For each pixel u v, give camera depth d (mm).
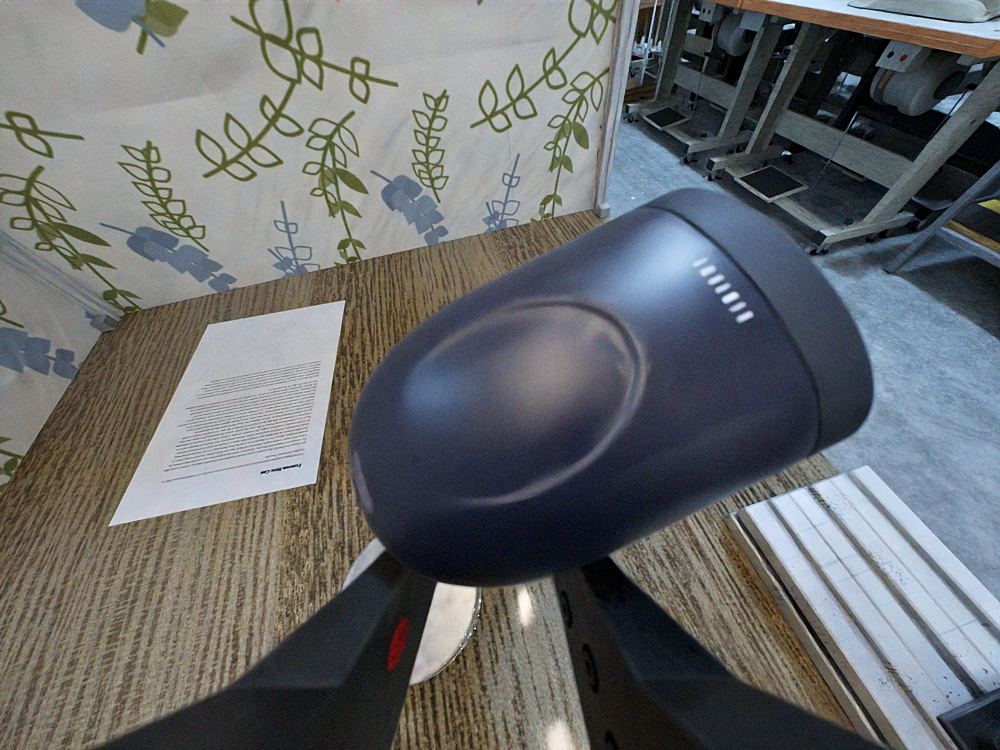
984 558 862
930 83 1212
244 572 289
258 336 460
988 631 210
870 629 209
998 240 1204
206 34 323
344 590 63
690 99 2699
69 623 275
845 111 1939
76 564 302
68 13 292
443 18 359
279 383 409
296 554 294
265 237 482
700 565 269
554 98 446
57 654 263
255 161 410
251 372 422
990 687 191
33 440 384
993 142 1535
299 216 472
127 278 473
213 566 293
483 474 53
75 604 283
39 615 280
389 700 64
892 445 1048
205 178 409
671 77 2541
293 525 309
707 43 2807
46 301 433
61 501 338
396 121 418
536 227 572
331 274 533
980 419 1077
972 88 1449
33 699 248
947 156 1293
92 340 473
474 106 428
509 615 258
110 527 320
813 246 1560
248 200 440
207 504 326
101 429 387
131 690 247
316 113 390
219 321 485
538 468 52
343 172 445
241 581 285
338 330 456
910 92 1254
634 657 52
